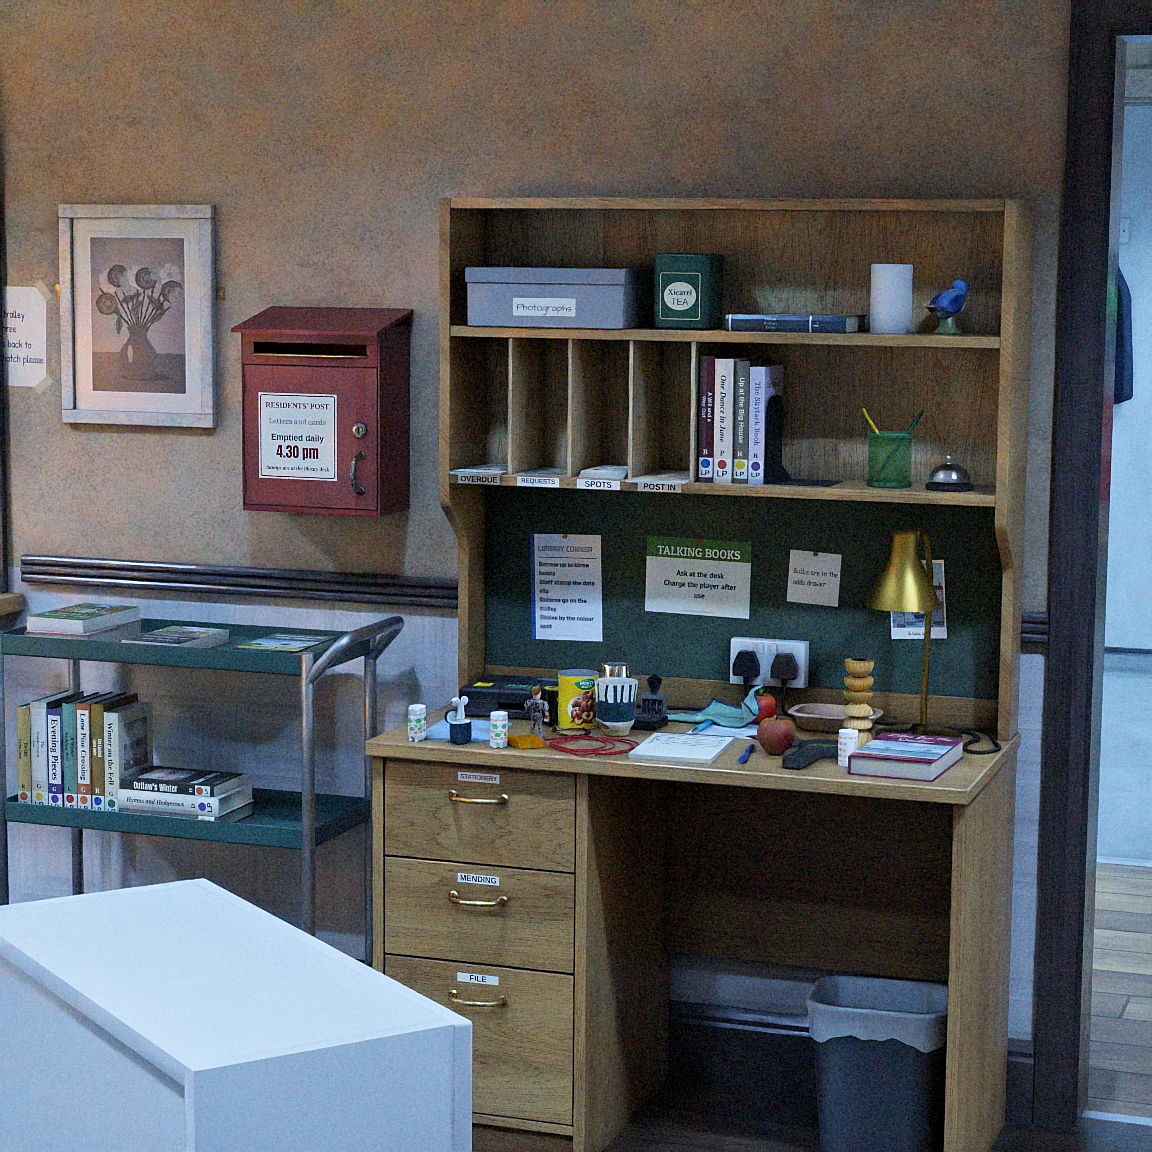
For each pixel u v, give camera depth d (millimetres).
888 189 4647
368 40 4954
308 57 5001
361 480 4909
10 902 5477
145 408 5208
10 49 5222
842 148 4666
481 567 4949
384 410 4901
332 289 5045
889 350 4648
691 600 4831
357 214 5007
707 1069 4958
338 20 4970
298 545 5140
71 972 3068
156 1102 2852
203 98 5089
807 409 4714
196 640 4957
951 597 4662
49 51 5193
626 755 4413
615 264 4805
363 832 5170
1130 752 8265
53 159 5220
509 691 4735
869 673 4732
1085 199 4512
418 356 5001
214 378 5143
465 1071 2894
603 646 4904
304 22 4995
